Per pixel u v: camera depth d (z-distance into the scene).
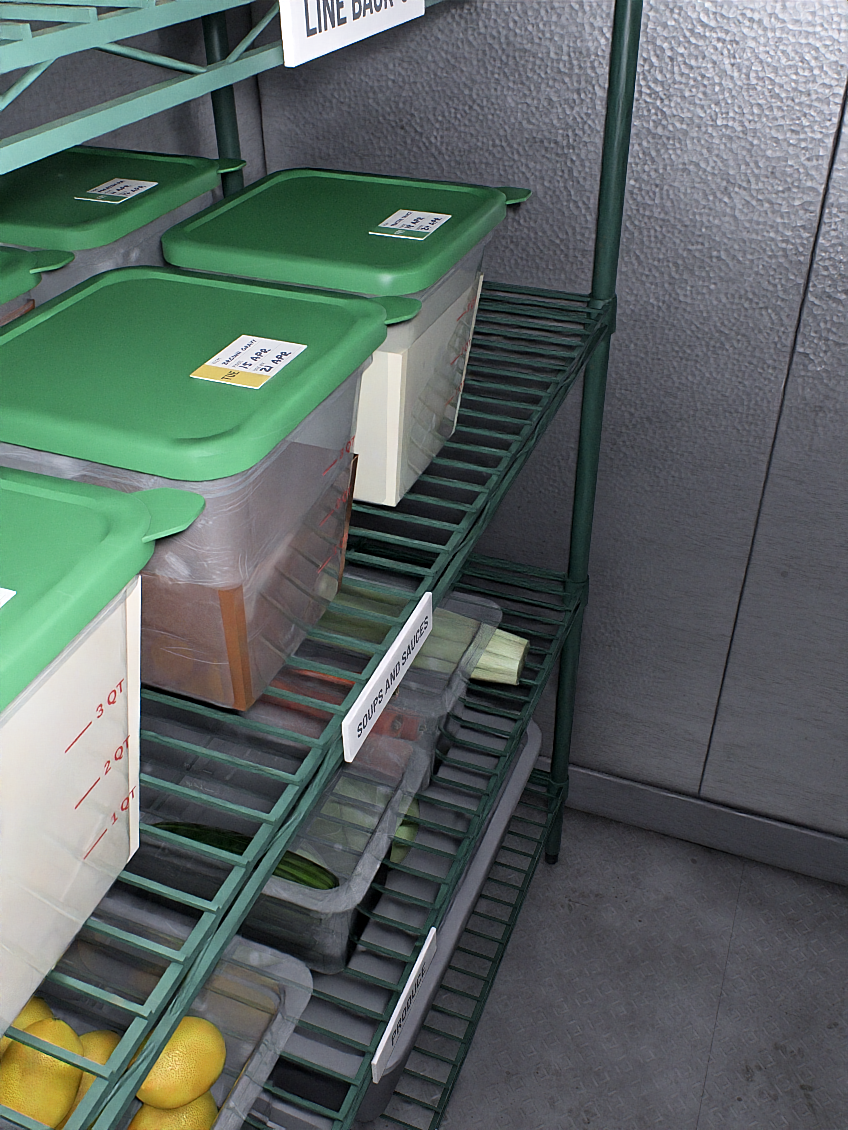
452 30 1.100
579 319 1.028
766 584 1.338
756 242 1.105
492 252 1.224
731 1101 1.312
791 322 1.139
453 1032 1.392
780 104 1.023
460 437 1.389
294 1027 1.198
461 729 1.401
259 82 1.213
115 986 0.846
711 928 1.517
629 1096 1.319
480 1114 1.303
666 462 1.294
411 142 1.186
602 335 1.062
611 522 1.375
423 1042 1.382
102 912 0.904
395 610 1.149
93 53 0.950
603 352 1.100
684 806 1.603
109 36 0.289
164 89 0.317
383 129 1.189
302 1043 1.001
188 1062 0.692
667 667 1.477
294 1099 0.770
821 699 1.408
